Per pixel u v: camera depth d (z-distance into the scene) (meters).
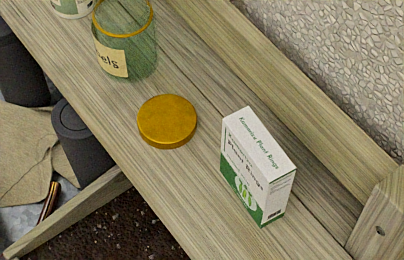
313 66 0.643
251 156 0.577
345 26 0.565
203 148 0.696
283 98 0.634
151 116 0.701
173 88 0.736
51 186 0.991
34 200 0.999
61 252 0.910
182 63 0.755
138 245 0.913
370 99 0.592
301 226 0.650
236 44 0.656
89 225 0.930
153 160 0.688
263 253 0.635
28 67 0.986
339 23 0.570
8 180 1.019
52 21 0.787
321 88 0.652
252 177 0.597
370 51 0.555
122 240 0.918
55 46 0.767
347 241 0.630
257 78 0.658
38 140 1.038
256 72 0.652
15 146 1.028
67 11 0.775
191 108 0.707
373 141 0.574
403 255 0.590
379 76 0.563
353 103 0.619
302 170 0.683
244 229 0.648
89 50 0.764
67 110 0.843
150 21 0.683
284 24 0.646
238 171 0.626
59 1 0.762
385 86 0.563
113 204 0.946
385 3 0.508
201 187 0.672
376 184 0.531
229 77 0.745
